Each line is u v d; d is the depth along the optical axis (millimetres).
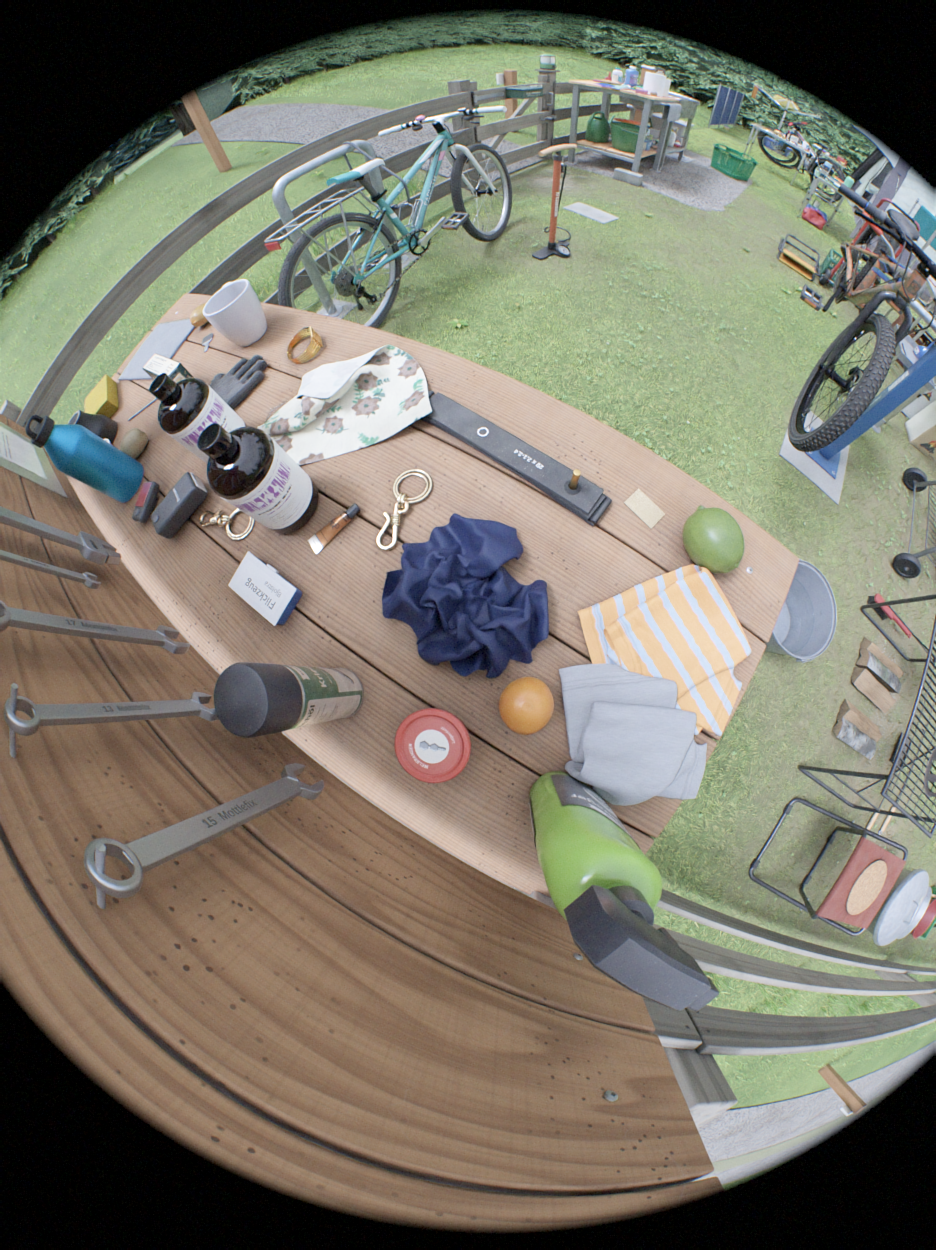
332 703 321
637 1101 91
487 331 1352
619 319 1352
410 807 381
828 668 1156
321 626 407
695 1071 250
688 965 123
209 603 414
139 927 77
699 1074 243
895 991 470
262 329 456
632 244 1434
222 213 678
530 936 243
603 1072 114
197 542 425
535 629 387
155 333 493
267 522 376
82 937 51
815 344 1344
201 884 123
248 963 101
